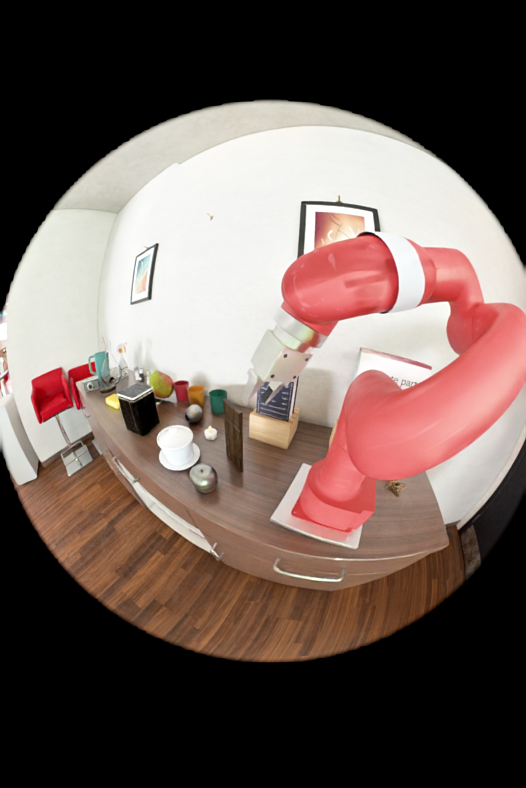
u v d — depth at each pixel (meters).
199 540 0.638
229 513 0.261
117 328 0.957
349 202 0.322
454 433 0.062
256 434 0.491
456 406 0.062
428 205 0.172
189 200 0.477
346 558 0.164
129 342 0.918
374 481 0.251
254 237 0.482
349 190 0.295
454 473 0.425
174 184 0.442
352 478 0.209
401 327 0.421
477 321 0.075
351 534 0.205
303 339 0.195
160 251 0.625
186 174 0.398
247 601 0.343
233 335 0.628
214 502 0.279
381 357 0.333
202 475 0.281
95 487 0.692
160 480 0.294
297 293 0.134
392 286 0.100
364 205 0.307
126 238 0.693
